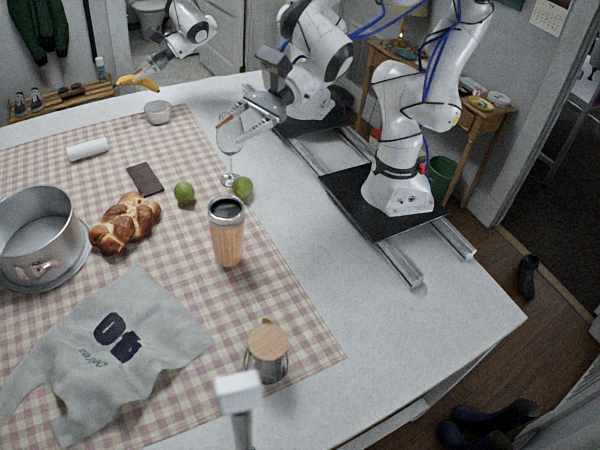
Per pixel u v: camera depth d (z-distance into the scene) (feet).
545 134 6.347
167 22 14.451
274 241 3.457
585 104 7.571
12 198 3.007
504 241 7.790
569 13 4.965
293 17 2.533
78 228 3.089
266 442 2.286
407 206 3.667
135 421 2.271
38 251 2.654
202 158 4.176
